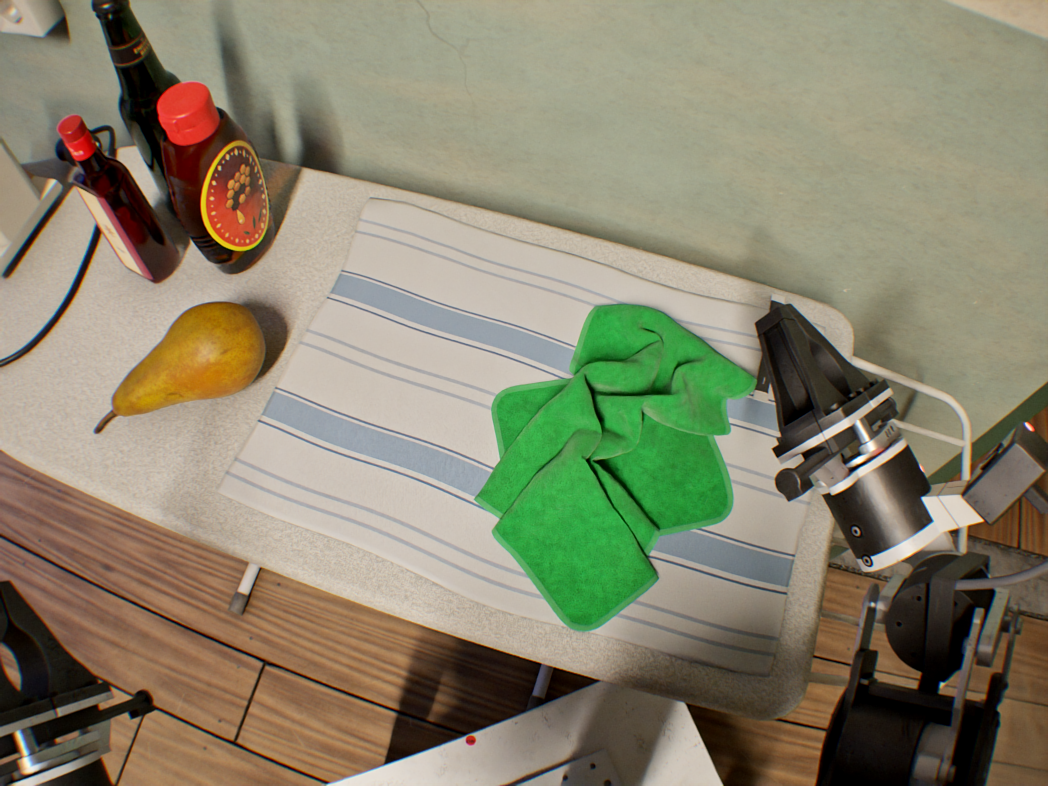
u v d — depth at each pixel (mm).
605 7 526
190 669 1261
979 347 719
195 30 654
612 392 557
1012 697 1274
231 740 1216
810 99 539
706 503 531
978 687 1284
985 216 571
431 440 549
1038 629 1338
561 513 505
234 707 1236
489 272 621
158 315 592
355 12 593
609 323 591
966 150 523
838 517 377
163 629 1292
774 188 635
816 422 356
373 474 535
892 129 535
